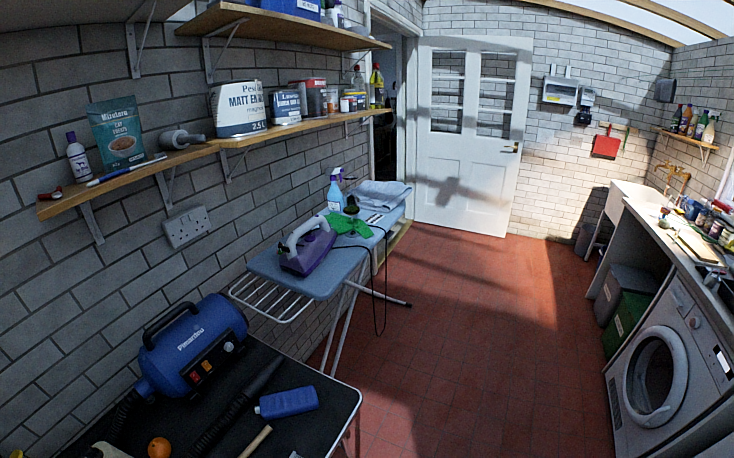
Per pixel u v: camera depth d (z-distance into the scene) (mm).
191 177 712
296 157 1146
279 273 871
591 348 1419
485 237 2765
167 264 677
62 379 373
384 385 1359
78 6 252
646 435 673
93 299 470
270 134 684
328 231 984
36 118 297
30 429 264
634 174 1971
